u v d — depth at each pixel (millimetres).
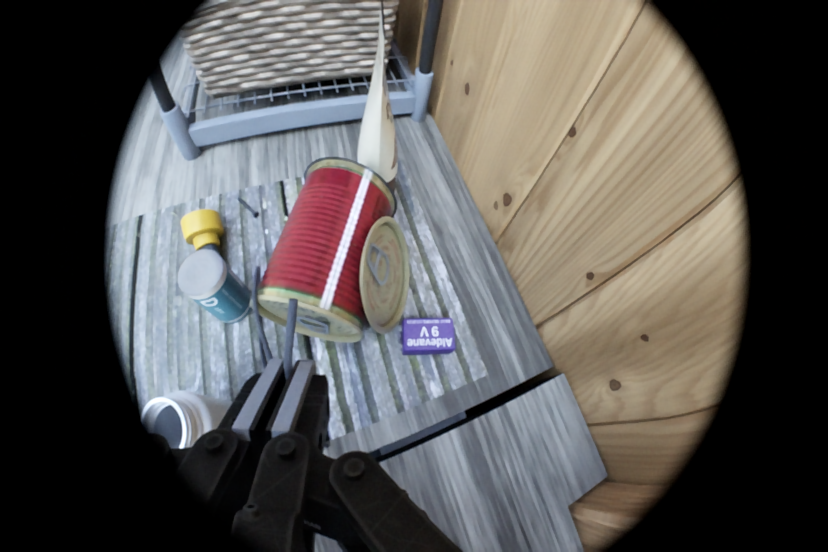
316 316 212
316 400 92
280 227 290
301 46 299
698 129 121
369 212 225
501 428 230
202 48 250
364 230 218
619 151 168
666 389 165
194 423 139
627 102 155
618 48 152
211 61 268
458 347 265
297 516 50
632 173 163
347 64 341
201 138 299
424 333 247
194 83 319
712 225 125
